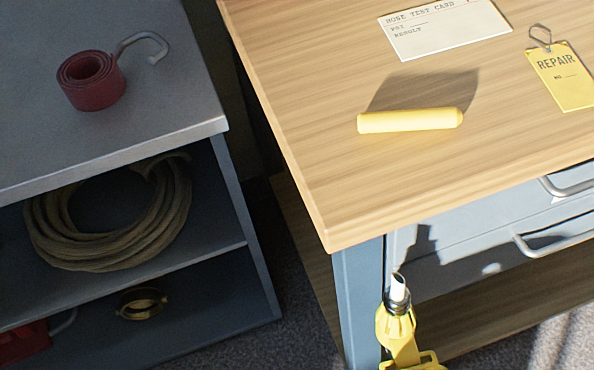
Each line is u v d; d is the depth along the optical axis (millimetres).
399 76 627
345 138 587
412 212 552
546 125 567
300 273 1505
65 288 1082
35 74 851
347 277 694
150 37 836
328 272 1277
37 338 1357
